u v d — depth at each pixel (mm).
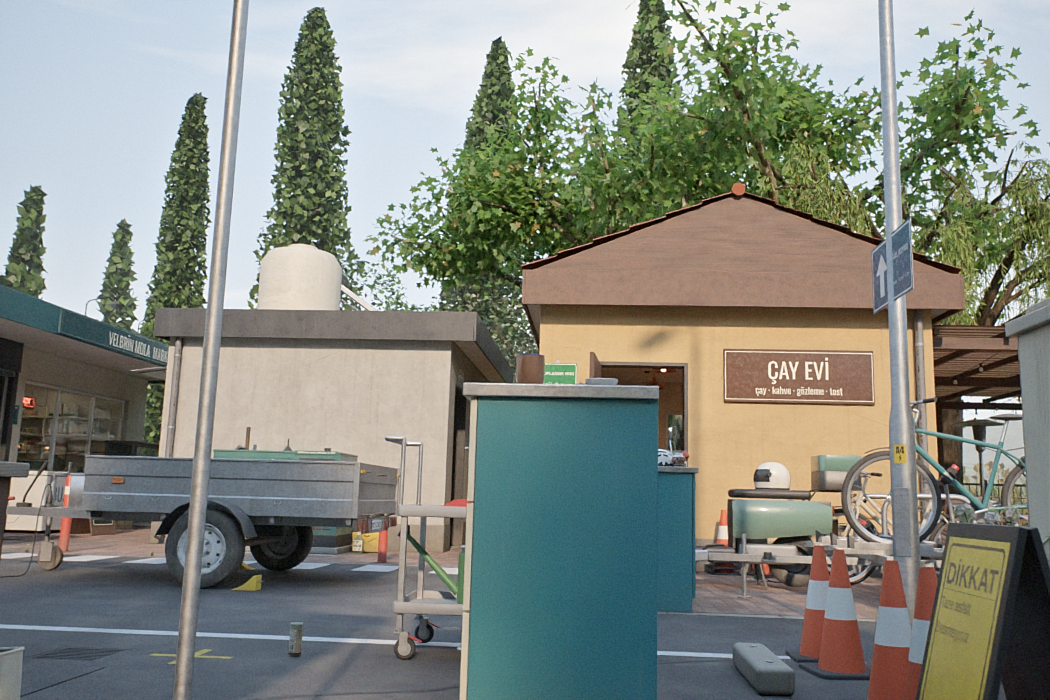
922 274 8997
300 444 11072
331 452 10157
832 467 7307
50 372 13398
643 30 12885
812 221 9314
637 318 9411
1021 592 2174
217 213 1821
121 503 6477
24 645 3831
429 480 10890
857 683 3517
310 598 5795
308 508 6377
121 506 6474
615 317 9429
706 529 9016
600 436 2375
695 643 4397
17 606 5027
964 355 10467
